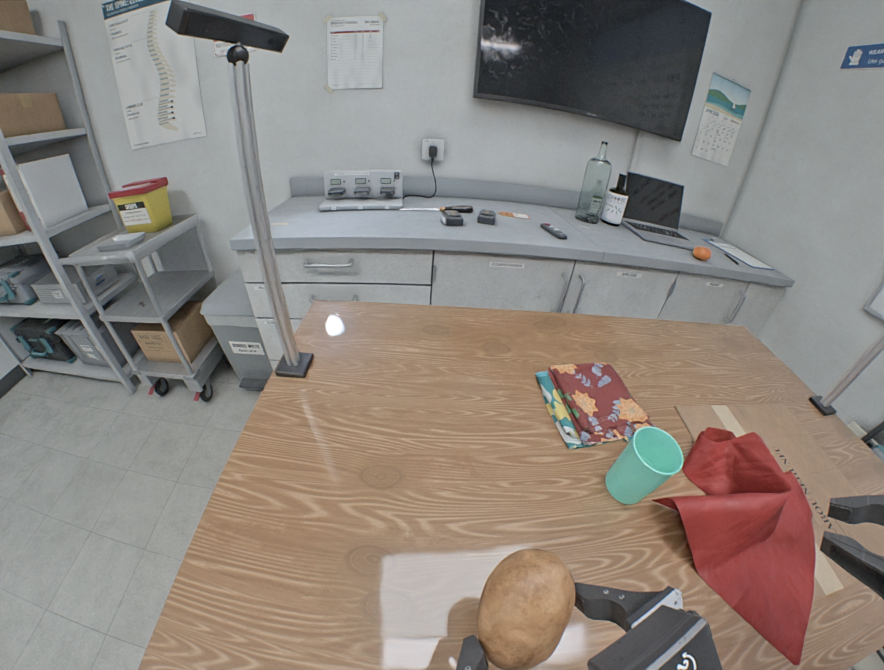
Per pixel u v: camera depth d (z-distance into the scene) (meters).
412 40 0.915
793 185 0.919
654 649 0.063
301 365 0.543
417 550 0.315
